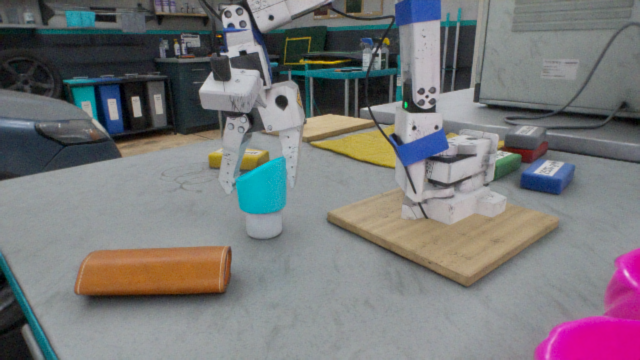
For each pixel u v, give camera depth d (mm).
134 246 395
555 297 308
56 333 277
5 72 4124
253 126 379
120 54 4841
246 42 336
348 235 411
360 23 4596
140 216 464
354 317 289
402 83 403
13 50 3813
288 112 366
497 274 339
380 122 1023
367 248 385
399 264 356
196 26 5420
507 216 422
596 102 853
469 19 3731
